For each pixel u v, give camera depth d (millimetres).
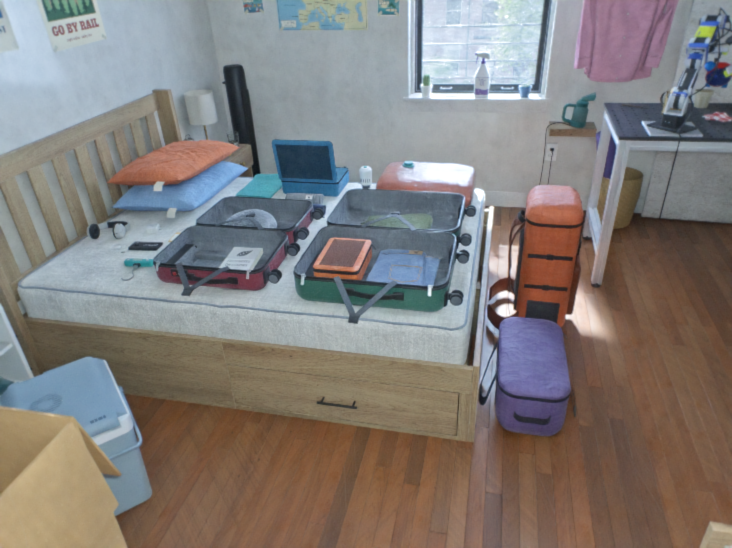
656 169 3624
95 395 1855
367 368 2097
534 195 2545
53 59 2595
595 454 2096
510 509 1909
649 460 2065
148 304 2233
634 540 1798
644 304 2929
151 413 2383
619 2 3153
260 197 3013
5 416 1201
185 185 2902
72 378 1935
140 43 3187
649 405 2303
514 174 3960
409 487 2001
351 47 3774
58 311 2361
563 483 1991
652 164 3721
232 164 3233
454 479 2023
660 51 3218
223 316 2169
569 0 3358
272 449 2181
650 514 1876
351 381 2149
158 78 3372
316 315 2074
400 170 2905
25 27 2438
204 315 2188
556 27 3443
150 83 3301
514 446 2143
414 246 2346
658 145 2656
